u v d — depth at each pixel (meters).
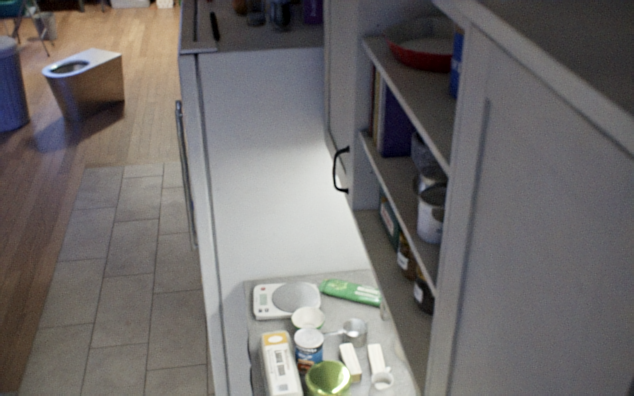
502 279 0.843
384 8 1.539
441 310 1.081
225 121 2.164
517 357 0.817
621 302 0.572
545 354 0.741
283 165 2.275
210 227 2.362
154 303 3.772
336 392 1.912
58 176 5.037
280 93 2.142
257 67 2.087
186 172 2.750
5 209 4.644
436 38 1.528
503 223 0.826
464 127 0.911
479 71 0.842
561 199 0.677
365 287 2.371
